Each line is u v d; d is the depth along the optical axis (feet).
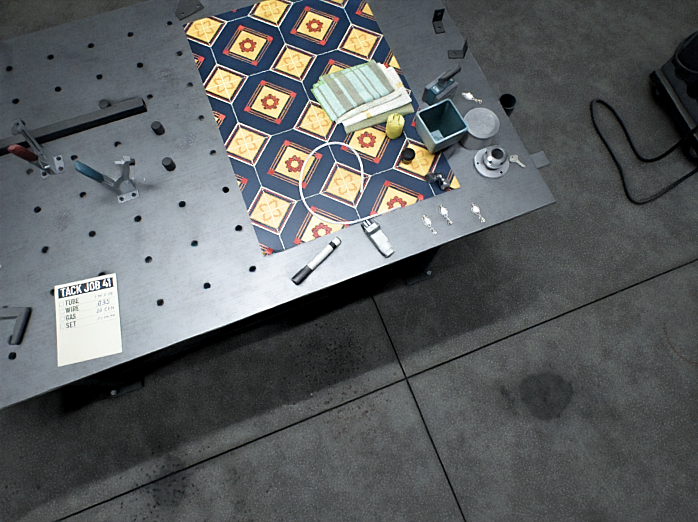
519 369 5.753
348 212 3.315
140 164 3.413
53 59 3.690
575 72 7.161
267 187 3.366
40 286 3.117
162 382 5.638
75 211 3.289
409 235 3.273
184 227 3.265
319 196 3.350
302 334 5.845
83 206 3.302
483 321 5.933
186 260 3.190
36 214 3.278
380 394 5.635
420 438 5.487
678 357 5.830
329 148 3.474
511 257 6.208
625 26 7.457
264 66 3.695
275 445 5.438
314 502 5.259
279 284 3.148
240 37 3.780
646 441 5.516
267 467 5.363
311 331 5.858
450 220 3.314
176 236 3.243
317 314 5.927
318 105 3.590
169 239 3.236
